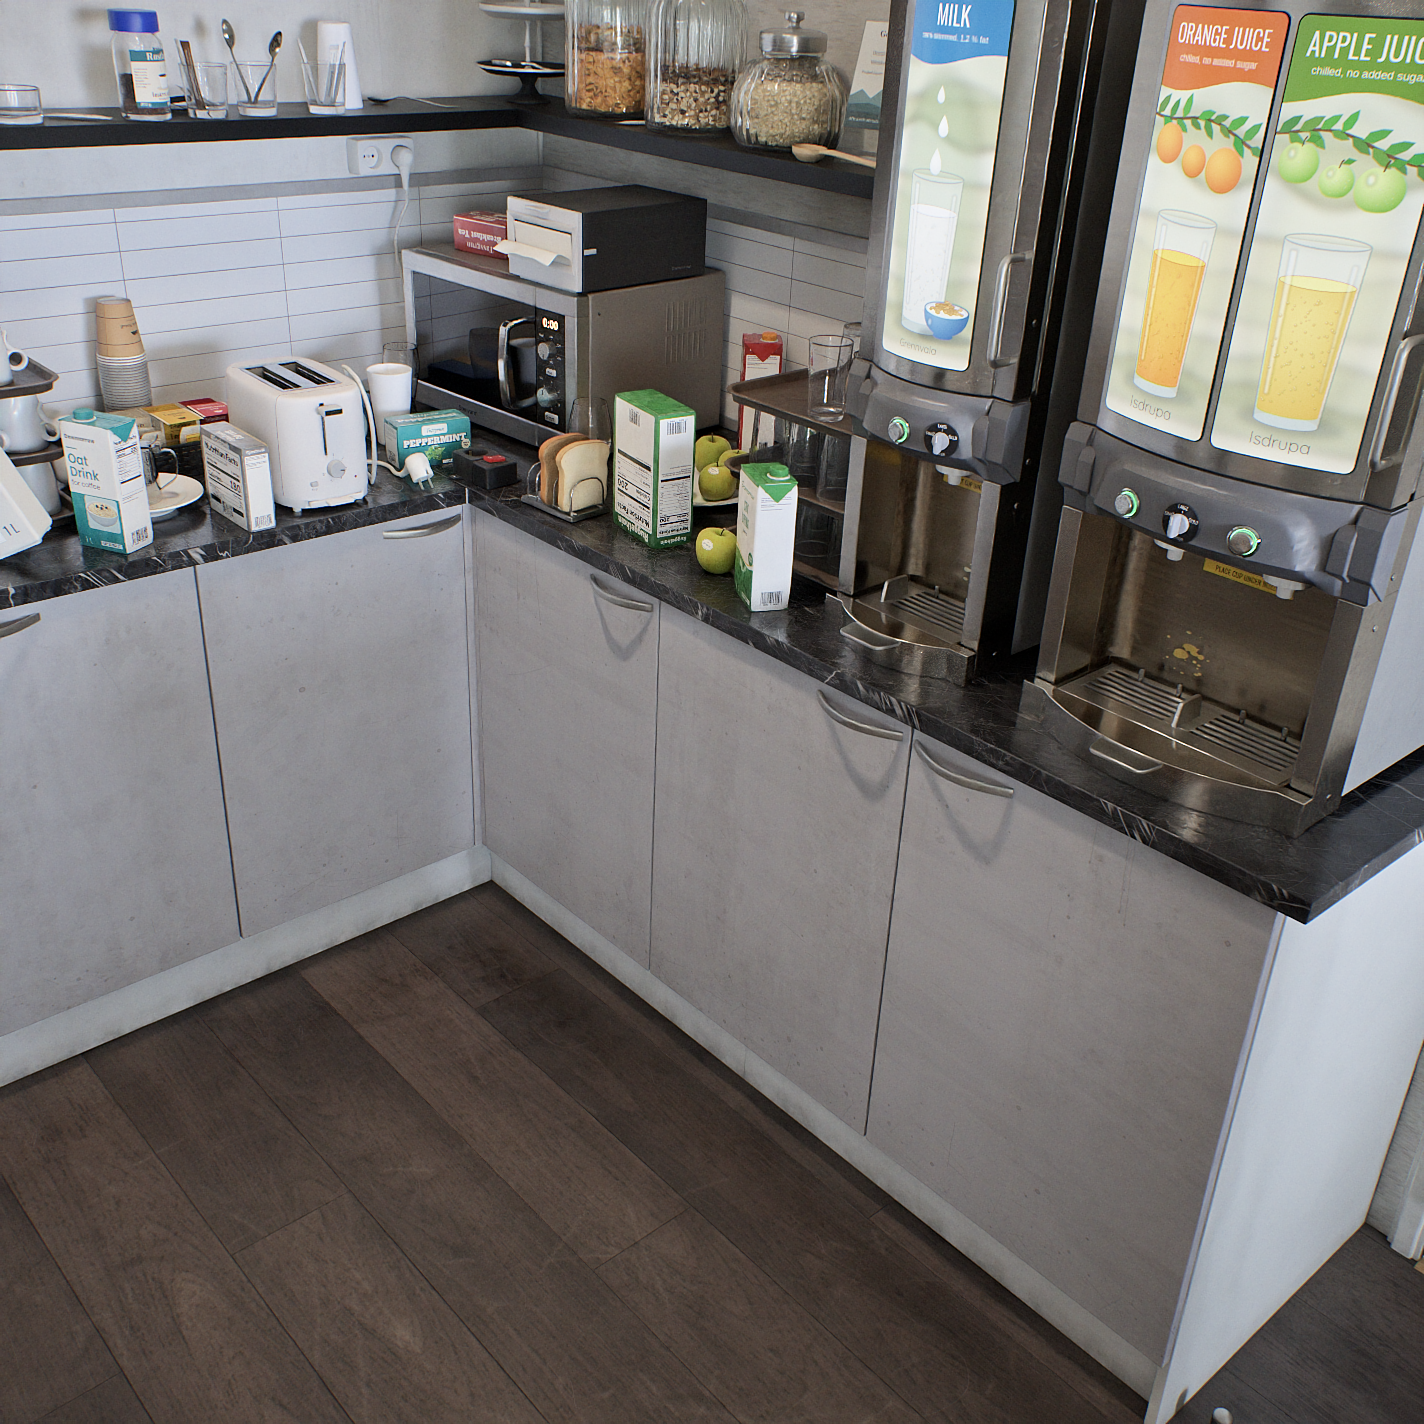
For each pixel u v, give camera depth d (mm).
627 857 2509
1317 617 1694
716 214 2754
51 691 2196
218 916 2544
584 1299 2123
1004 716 1864
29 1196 2256
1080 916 1782
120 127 2343
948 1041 2024
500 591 2578
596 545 2325
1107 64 1656
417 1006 2674
